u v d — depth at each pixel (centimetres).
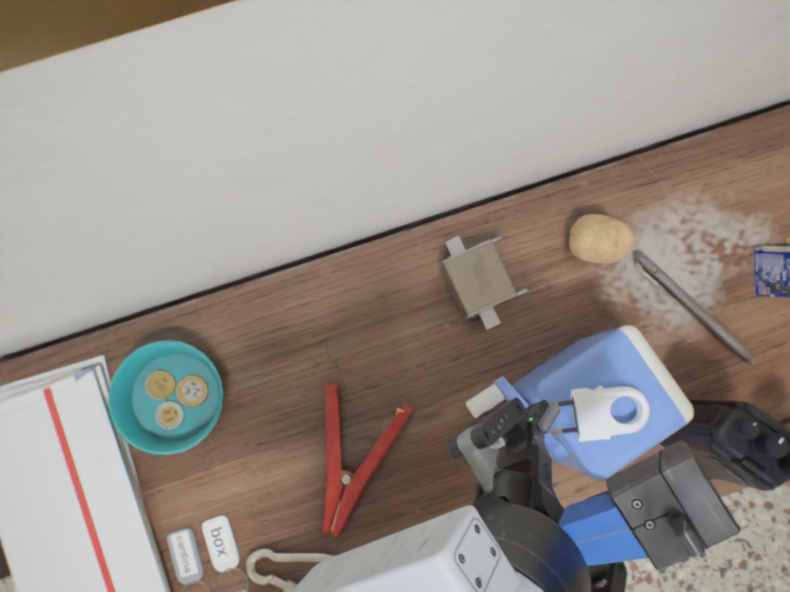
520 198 60.9
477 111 40.4
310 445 58.1
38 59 17.6
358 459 58.0
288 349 59.0
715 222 61.0
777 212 61.1
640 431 47.7
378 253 60.1
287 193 43.4
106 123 27.7
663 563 31.9
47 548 55.2
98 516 55.4
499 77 36.5
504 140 47.7
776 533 136.0
